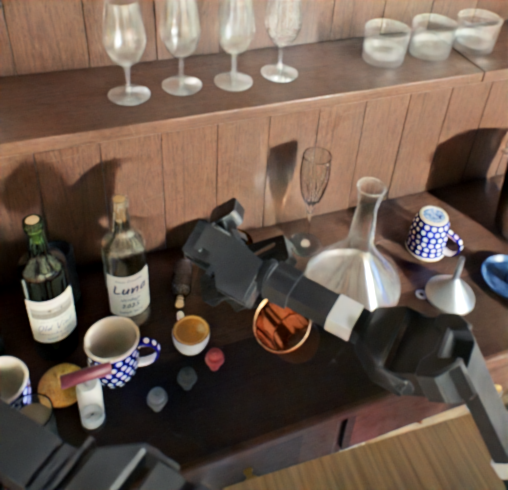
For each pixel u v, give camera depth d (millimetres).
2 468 476
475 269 1325
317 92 987
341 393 1059
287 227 1387
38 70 971
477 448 984
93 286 1210
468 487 934
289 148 1272
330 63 1074
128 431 980
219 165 1226
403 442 981
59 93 926
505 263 1340
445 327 696
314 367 1096
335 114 1267
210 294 883
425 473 945
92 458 484
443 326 699
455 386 668
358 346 709
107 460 484
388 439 983
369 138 1347
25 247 1159
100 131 858
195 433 984
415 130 1389
